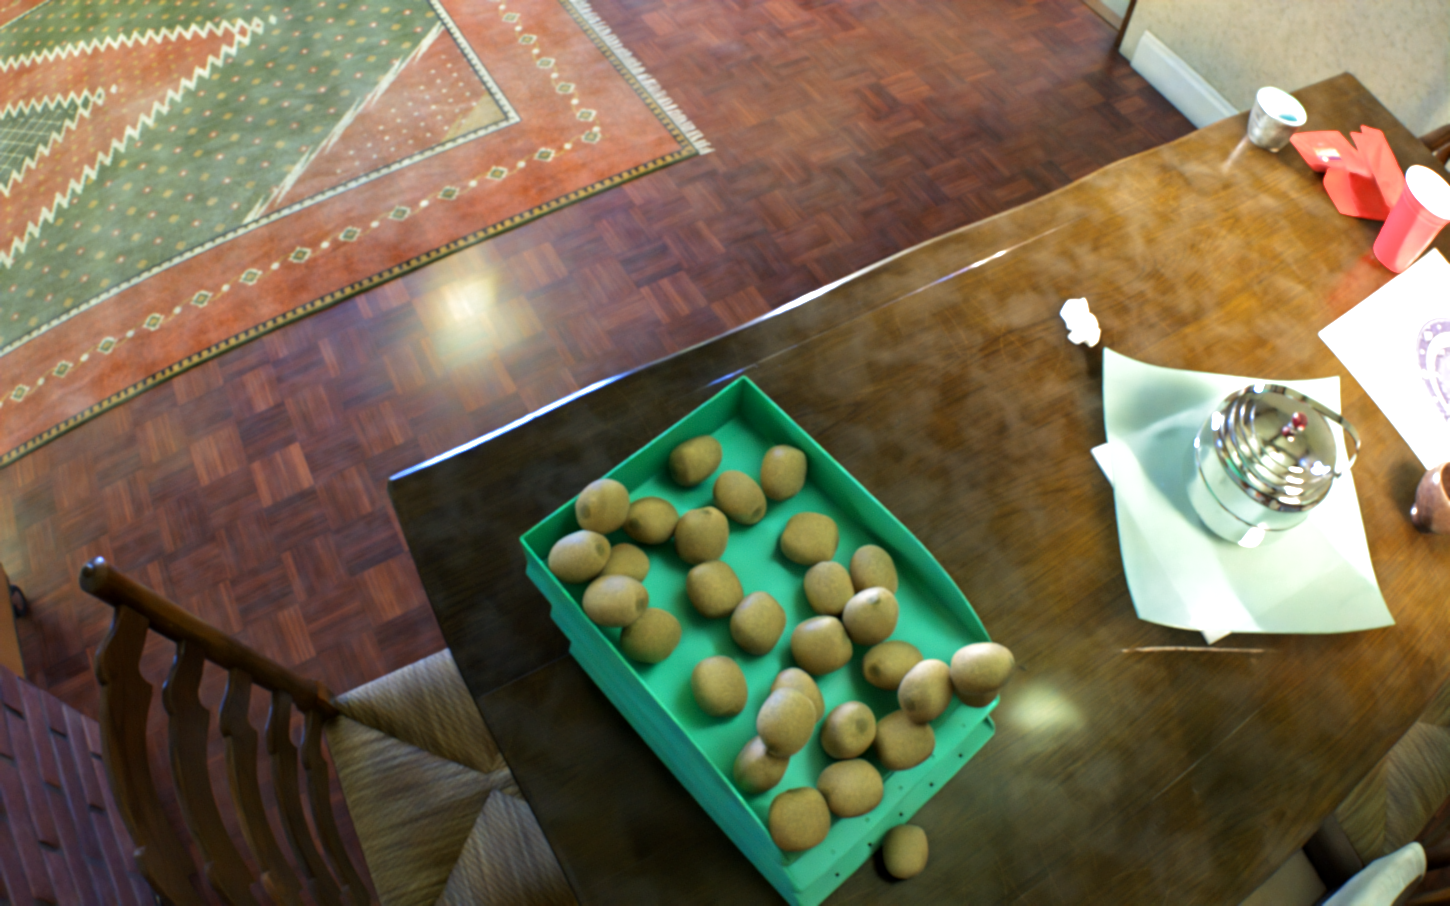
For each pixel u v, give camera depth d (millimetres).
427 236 2216
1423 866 817
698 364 1112
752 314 2113
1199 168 1320
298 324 2084
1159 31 2501
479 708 902
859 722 726
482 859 1104
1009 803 855
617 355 2049
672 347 2062
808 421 1074
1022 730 893
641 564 805
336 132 2413
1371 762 857
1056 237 1231
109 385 1985
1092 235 1236
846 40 2644
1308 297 1195
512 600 958
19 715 1189
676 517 836
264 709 1628
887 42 2646
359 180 2316
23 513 1814
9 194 2329
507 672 918
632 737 888
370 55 2588
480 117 2439
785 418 862
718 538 818
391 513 1844
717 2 2730
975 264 1202
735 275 2170
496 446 1051
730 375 1105
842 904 808
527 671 919
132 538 1796
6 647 1487
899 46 2638
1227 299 1186
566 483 1029
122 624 781
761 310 2119
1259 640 938
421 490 1021
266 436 1930
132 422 1941
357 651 1695
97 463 1885
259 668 1011
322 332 2073
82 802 1253
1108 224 1248
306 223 2240
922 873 822
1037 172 2378
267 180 2321
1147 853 824
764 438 915
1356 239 1262
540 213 2257
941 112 2488
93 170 2363
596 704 904
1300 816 833
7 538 1780
